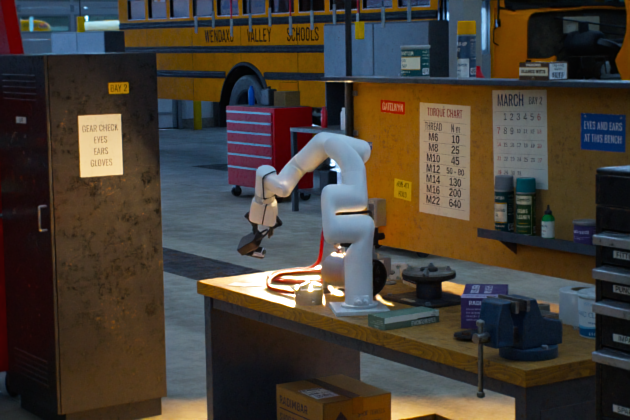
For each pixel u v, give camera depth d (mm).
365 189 4856
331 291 5261
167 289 10408
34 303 6730
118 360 6739
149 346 6822
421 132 5445
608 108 4615
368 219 4820
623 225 2822
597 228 2882
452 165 5304
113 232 6665
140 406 6847
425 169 5442
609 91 4606
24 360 6892
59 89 6457
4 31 7262
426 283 4987
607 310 2832
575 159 4759
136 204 6717
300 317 4935
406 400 7101
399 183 5589
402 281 5451
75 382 6628
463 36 5063
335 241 4810
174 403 7126
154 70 6707
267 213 5310
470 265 11252
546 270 4921
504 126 5043
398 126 5566
